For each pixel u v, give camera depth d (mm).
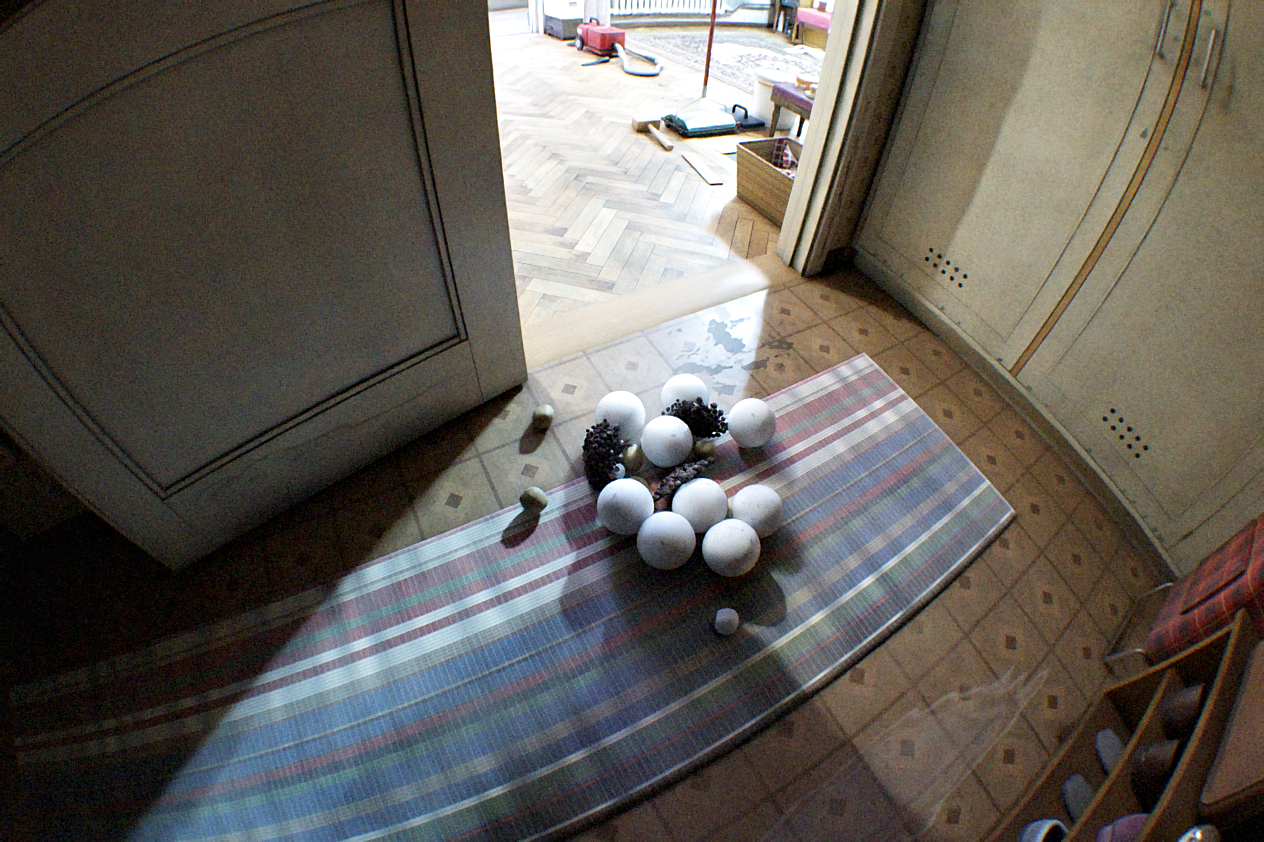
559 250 1495
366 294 762
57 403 481
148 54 345
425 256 789
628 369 1187
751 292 1384
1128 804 317
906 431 1081
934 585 841
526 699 728
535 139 2066
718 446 1049
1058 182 798
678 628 809
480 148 709
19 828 314
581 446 1047
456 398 1038
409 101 598
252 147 509
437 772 644
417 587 840
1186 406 655
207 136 462
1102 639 726
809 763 658
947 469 1013
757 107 2246
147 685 653
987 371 1186
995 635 768
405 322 848
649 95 2521
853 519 940
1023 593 817
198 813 528
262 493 846
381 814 591
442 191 718
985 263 1049
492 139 710
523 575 865
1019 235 937
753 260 1482
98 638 687
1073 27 594
